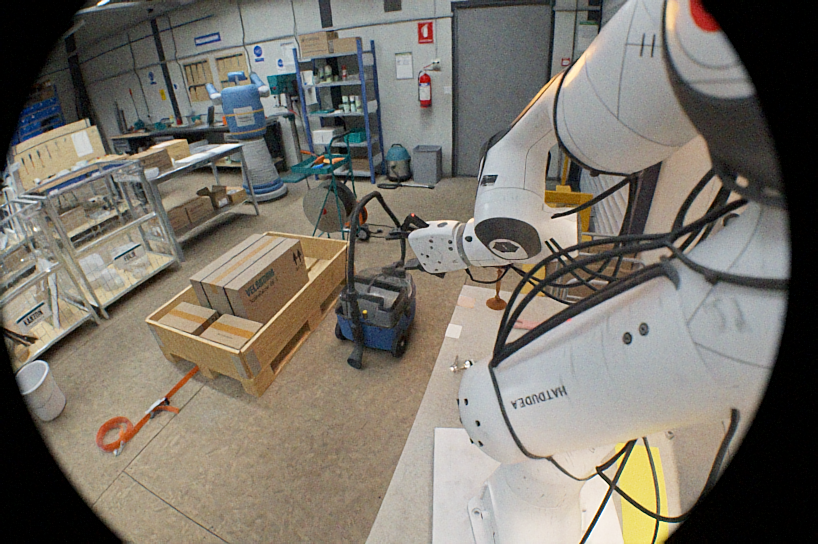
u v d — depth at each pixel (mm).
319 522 1262
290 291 2296
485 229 464
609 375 222
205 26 4977
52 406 1643
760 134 95
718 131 113
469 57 4028
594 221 2929
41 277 2004
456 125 4464
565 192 2905
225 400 1810
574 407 247
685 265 168
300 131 5332
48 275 2050
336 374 1931
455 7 3759
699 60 105
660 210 1562
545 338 289
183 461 1497
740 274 140
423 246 649
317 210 2977
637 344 201
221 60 5169
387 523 522
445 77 4193
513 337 868
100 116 6973
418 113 4540
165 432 1635
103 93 6577
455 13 3787
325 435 1606
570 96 263
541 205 460
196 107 5843
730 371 144
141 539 1152
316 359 2039
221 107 5648
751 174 114
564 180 3045
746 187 120
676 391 178
